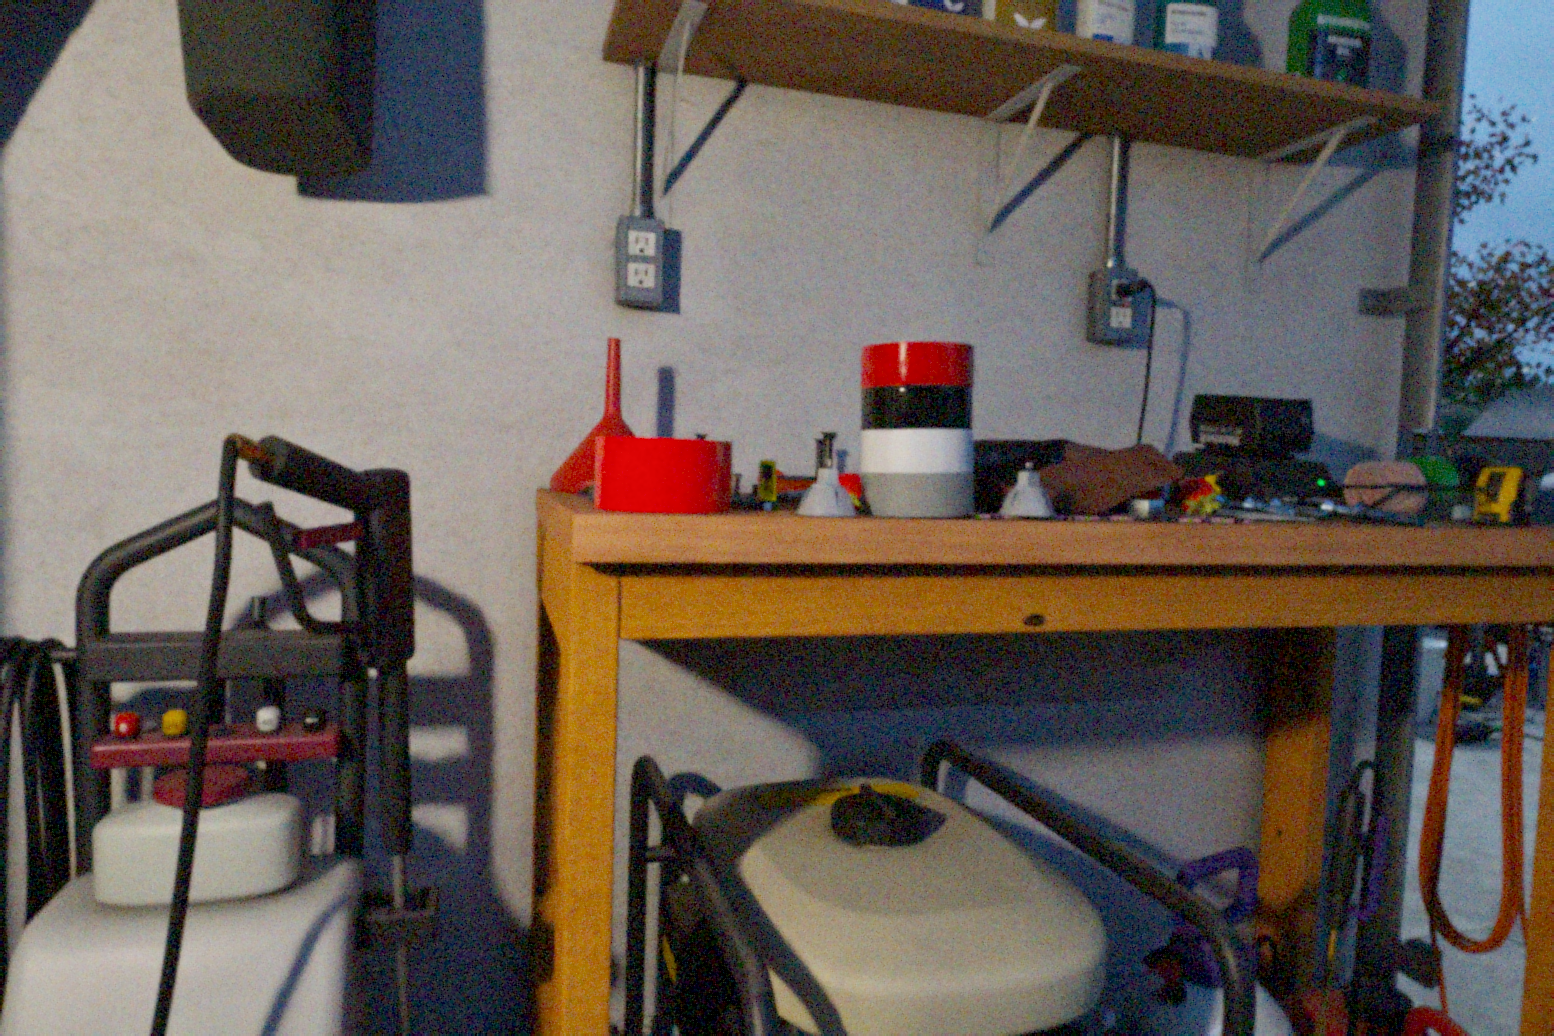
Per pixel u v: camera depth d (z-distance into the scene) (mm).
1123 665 1516
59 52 1070
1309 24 1369
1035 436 1445
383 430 1189
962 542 801
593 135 1236
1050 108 1339
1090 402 1468
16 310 1074
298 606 779
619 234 1212
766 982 693
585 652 750
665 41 1167
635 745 1305
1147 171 1469
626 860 1312
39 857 888
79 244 1087
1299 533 899
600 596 751
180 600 1139
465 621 1232
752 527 749
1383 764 1596
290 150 1000
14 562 1090
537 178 1221
